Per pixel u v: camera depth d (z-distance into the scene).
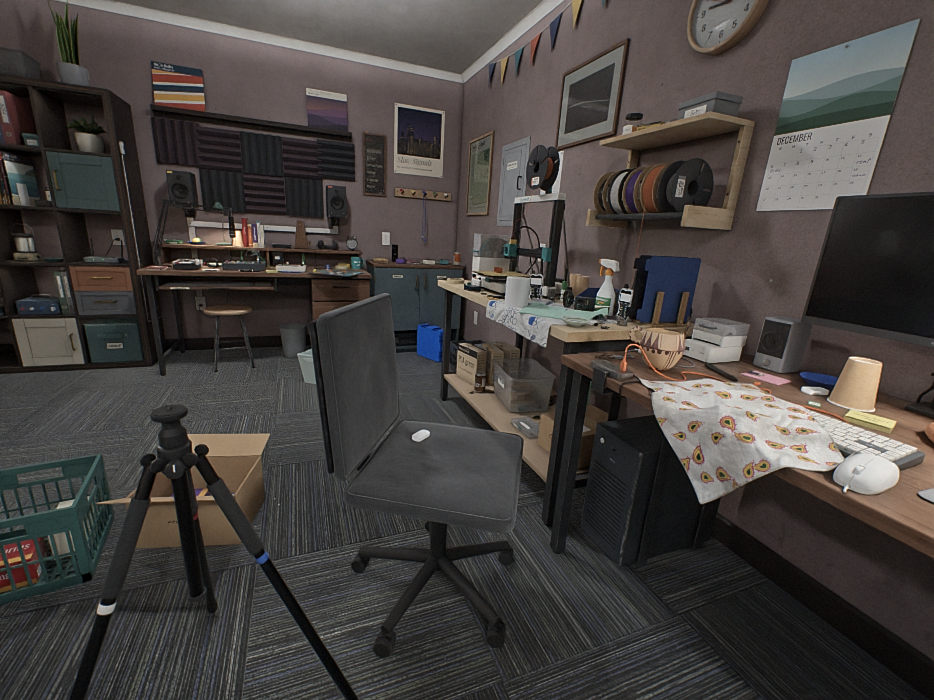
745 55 1.439
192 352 3.473
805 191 1.287
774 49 1.352
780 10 1.330
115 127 2.665
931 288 0.899
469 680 1.056
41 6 2.681
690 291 1.573
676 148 1.715
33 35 2.704
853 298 1.026
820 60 1.234
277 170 3.382
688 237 1.683
